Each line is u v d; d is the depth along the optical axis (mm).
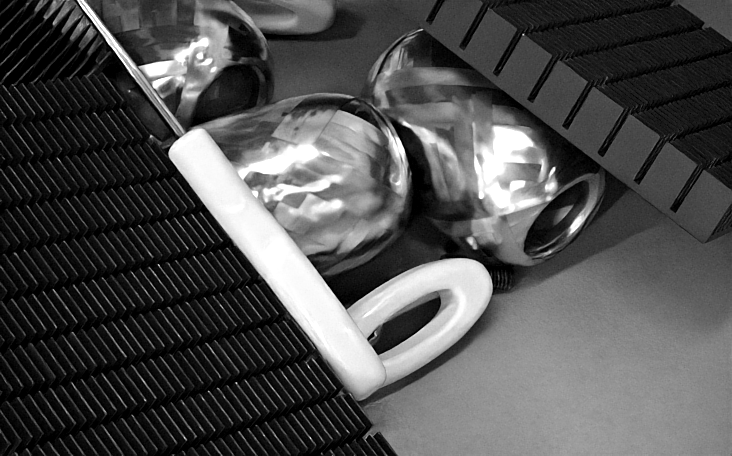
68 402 387
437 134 481
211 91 523
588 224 498
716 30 575
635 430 466
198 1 501
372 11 574
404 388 472
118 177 444
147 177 450
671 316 493
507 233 477
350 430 428
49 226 419
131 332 413
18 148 430
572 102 464
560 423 467
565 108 465
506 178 473
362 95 500
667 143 454
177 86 492
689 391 475
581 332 488
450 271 474
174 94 493
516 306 493
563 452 460
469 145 477
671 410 471
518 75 470
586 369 479
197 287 431
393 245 506
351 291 494
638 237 512
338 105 476
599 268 504
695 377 479
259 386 420
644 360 482
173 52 492
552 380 476
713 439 465
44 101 447
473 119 478
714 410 471
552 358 481
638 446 463
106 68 500
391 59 495
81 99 456
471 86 482
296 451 412
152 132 500
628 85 474
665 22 527
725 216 452
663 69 502
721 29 575
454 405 469
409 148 487
